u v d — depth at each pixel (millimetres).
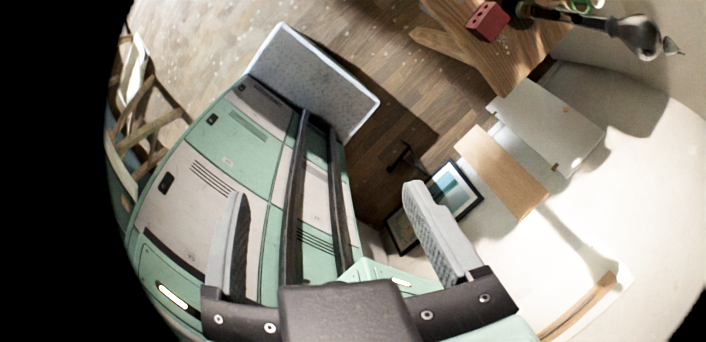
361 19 1160
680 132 736
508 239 1126
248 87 844
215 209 373
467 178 1474
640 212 746
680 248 496
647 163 828
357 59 1237
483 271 103
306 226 576
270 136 749
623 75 1151
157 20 678
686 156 663
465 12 534
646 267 588
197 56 923
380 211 1652
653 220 677
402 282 265
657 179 751
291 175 654
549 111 1303
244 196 126
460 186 1478
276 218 512
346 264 527
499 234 1175
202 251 276
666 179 713
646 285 538
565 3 589
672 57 678
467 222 1343
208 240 306
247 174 535
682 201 596
